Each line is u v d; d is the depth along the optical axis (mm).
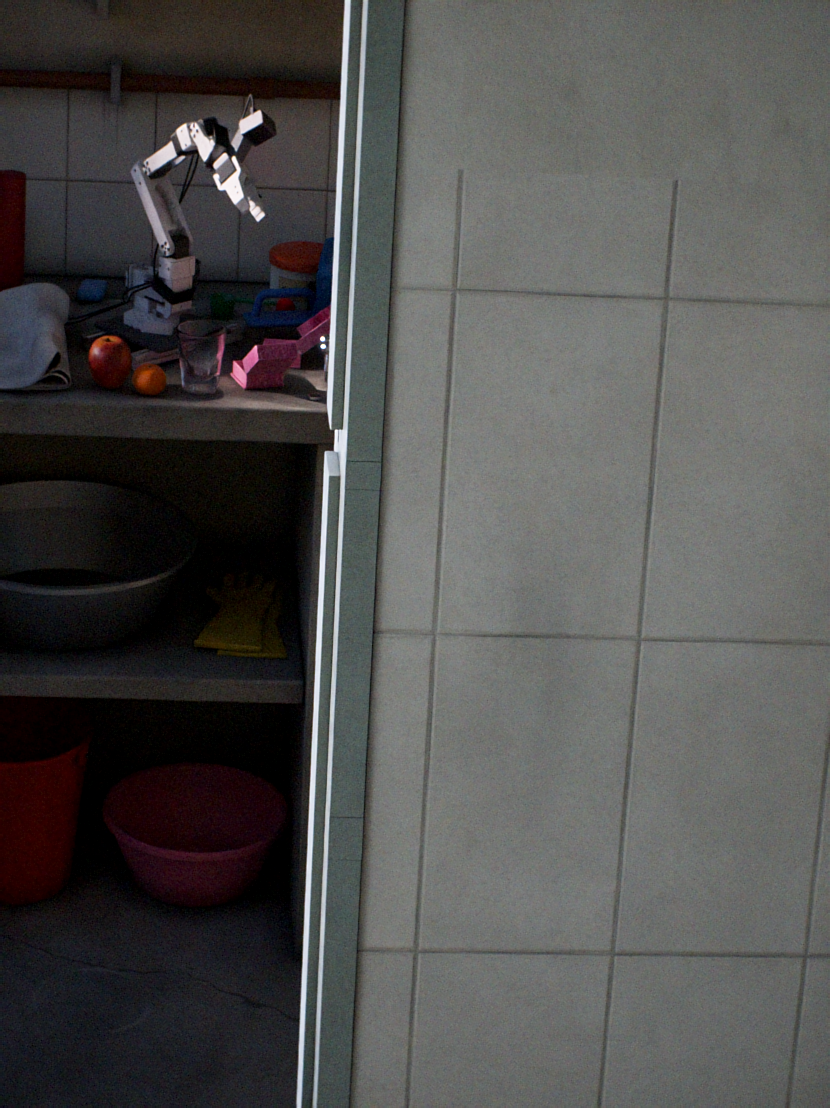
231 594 4849
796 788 2814
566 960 2853
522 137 2582
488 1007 2863
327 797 2809
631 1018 2881
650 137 2591
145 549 4884
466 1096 2894
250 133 4396
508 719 2764
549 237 2614
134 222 4879
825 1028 2904
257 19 4793
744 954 2868
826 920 2864
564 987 2863
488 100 2568
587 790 2795
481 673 2746
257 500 5066
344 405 2695
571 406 2668
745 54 2574
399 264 2610
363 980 2841
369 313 2618
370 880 2807
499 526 2700
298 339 4682
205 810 5069
